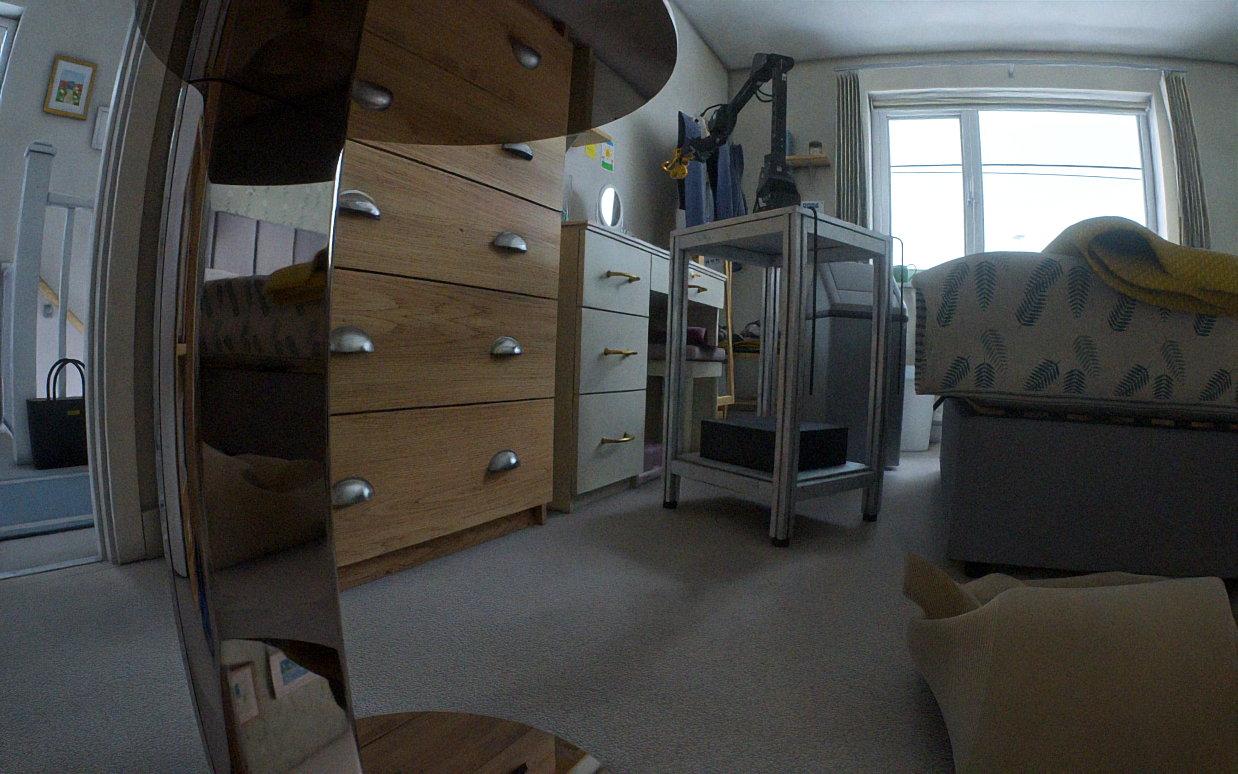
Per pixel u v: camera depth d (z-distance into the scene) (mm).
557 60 400
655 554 1268
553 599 997
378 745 530
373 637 788
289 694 463
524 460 1337
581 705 672
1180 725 382
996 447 1057
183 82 883
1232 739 356
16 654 491
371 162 899
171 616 722
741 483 1429
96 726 433
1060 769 435
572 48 381
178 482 383
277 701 450
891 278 1526
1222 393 805
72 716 431
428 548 1126
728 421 1623
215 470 406
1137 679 421
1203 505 864
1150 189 2738
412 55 379
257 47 335
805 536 1423
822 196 3501
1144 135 2723
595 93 459
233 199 404
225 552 413
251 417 439
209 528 399
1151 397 877
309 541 499
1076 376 940
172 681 563
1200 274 791
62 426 1436
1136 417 1027
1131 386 891
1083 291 921
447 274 1088
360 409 925
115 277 838
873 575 1143
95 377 837
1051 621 492
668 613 962
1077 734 432
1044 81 2852
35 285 1400
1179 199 2423
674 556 1259
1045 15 2476
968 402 1413
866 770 539
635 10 330
